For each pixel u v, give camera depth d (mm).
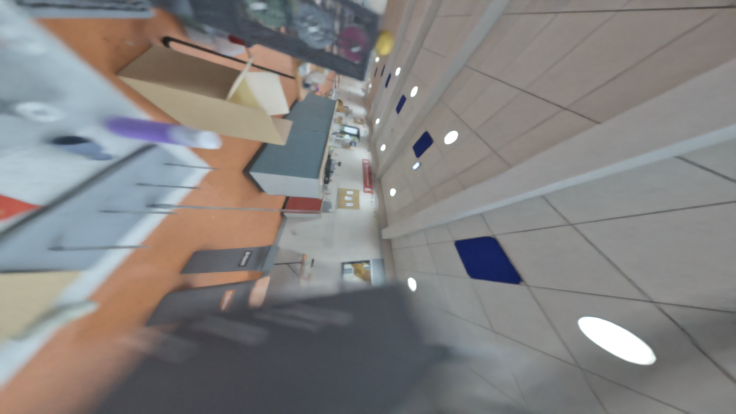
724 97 604
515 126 1517
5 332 153
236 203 1653
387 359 52
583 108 1105
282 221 3397
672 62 823
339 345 53
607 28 1050
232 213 1609
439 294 2157
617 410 836
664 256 775
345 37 497
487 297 1548
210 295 1070
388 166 4804
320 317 62
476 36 1998
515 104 1545
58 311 187
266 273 2716
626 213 890
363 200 4606
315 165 2068
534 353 1172
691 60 778
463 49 2119
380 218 4377
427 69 3365
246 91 972
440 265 2214
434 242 2400
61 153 190
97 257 223
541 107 1339
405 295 80
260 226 2342
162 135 239
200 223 1219
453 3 2782
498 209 1563
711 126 618
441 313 2078
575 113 1151
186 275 1158
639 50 922
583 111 1103
